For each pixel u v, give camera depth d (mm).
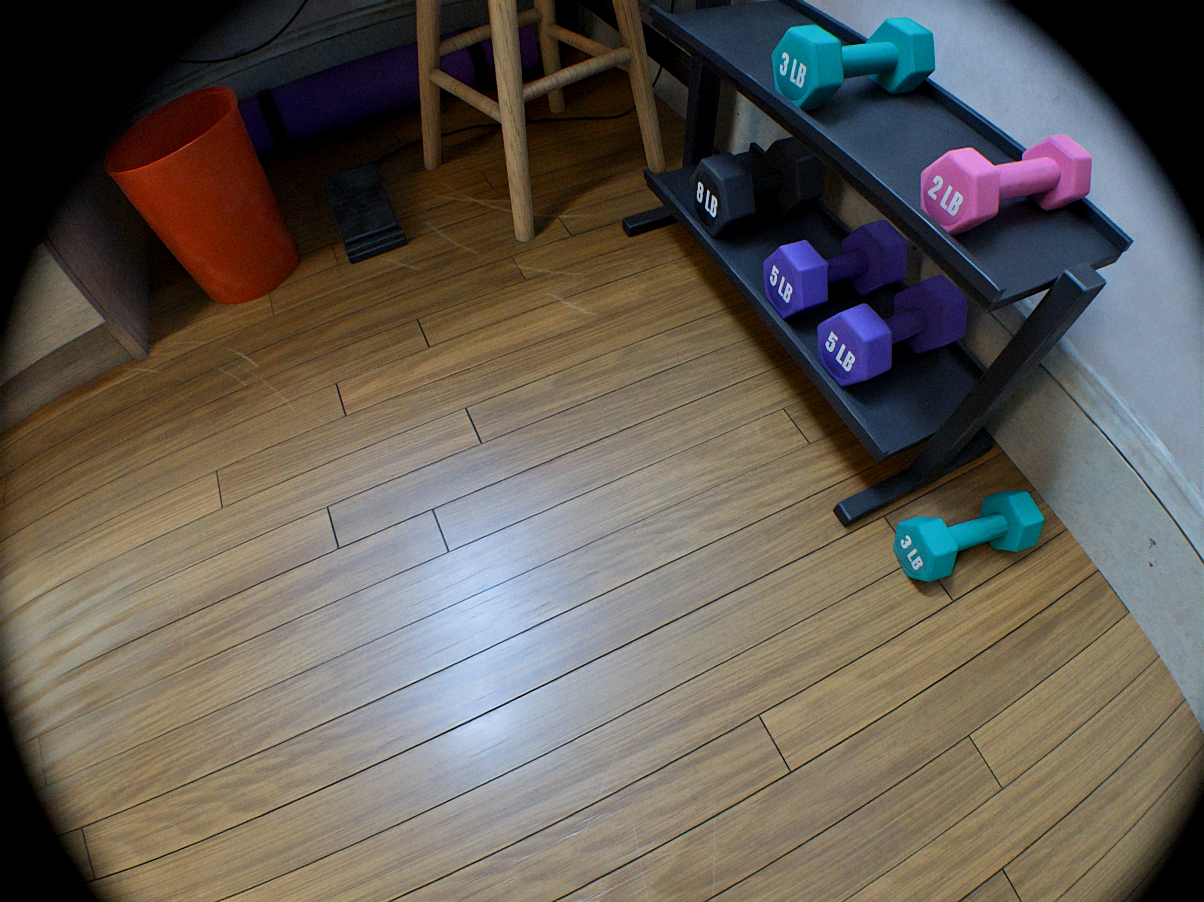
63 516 611
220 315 752
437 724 514
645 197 849
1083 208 398
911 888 449
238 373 702
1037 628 549
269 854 461
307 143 948
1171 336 424
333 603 565
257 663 537
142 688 523
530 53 961
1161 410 460
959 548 552
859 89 479
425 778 493
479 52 922
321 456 644
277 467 638
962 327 551
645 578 576
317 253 804
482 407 673
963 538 549
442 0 956
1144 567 521
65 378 681
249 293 750
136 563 584
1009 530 555
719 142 896
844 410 552
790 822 476
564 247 798
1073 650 538
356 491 623
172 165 555
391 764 498
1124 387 488
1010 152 434
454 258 790
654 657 541
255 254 712
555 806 484
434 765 498
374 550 591
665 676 533
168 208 598
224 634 550
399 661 540
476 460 640
